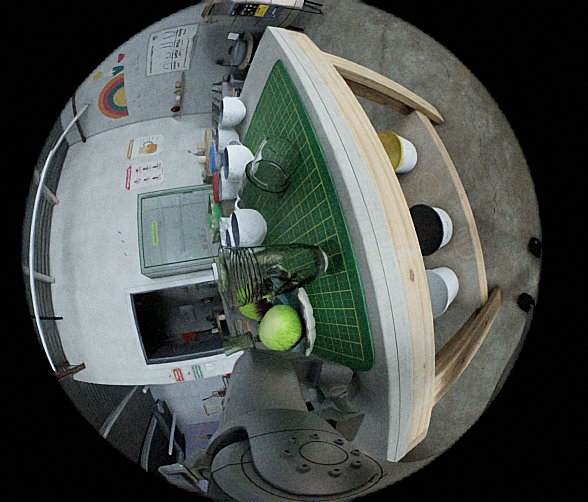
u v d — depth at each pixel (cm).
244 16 93.3
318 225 33.1
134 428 280.1
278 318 36.4
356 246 26.3
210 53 209.0
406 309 25.2
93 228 238.2
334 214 29.0
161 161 296.9
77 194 231.9
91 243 233.3
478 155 57.4
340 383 16.5
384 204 28.0
